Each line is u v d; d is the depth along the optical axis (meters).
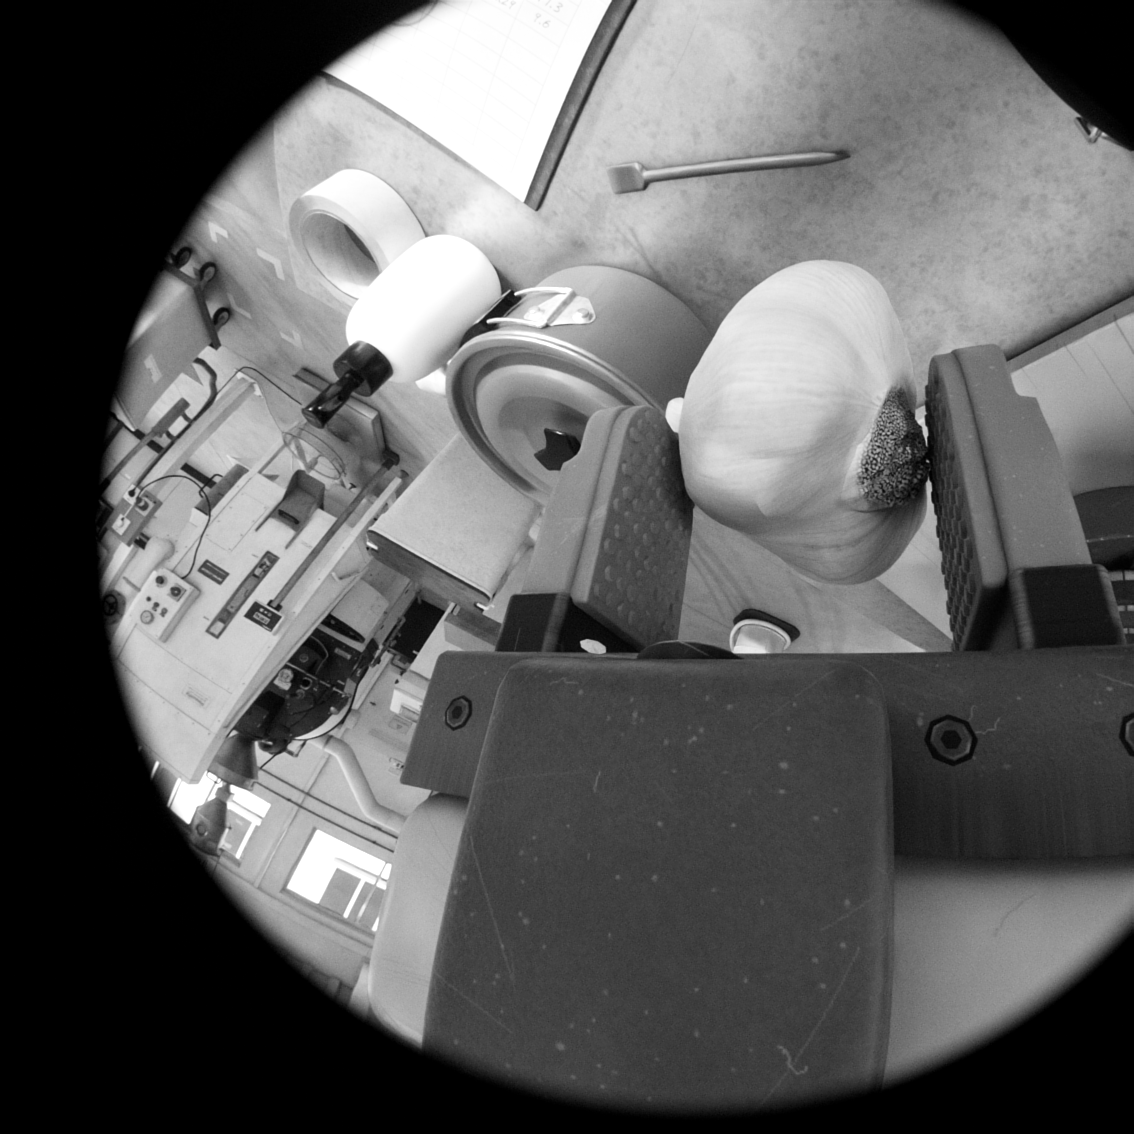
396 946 0.053
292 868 4.369
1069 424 0.315
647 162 0.295
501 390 0.343
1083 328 0.273
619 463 0.094
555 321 0.313
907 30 0.199
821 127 0.249
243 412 3.048
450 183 0.347
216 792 3.167
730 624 2.991
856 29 0.206
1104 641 0.051
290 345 2.199
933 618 0.558
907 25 0.197
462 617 2.006
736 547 2.278
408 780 0.066
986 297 0.291
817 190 0.277
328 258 0.405
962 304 0.300
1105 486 0.341
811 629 2.677
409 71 0.277
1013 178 0.235
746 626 2.773
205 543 2.292
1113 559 0.333
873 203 0.272
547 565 0.086
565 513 0.090
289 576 2.418
